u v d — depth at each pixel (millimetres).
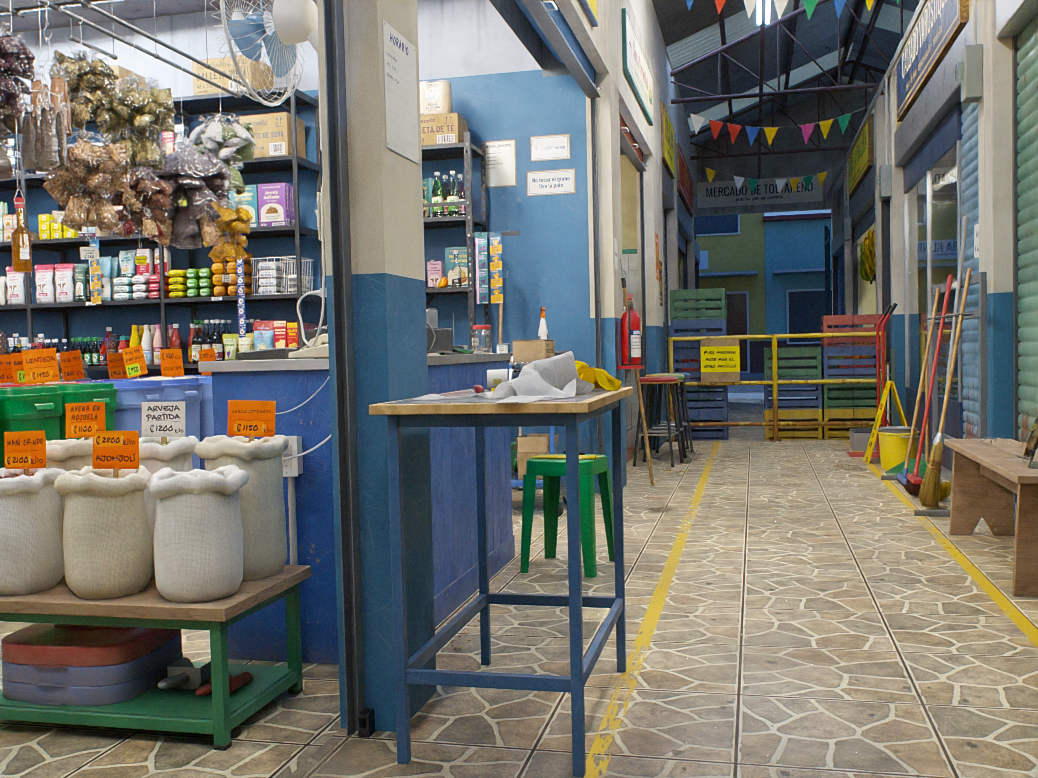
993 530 4717
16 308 7043
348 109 2408
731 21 11322
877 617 3370
